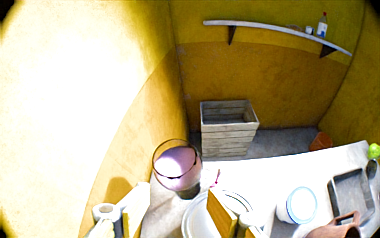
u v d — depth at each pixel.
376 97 0.386
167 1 0.619
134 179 0.336
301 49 0.774
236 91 1.202
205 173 0.429
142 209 0.083
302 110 1.287
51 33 0.082
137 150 0.372
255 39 0.811
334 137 1.078
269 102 1.261
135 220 0.066
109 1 0.176
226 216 0.068
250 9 0.639
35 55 0.069
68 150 0.140
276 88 1.121
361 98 0.600
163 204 0.363
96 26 0.169
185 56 0.976
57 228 0.079
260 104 1.293
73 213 0.120
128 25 0.281
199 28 0.797
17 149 0.055
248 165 0.429
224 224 0.068
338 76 0.831
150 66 0.470
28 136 0.073
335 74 0.829
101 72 0.215
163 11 0.567
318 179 0.325
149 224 0.316
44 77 0.092
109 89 0.247
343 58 0.661
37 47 0.068
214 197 0.098
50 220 0.074
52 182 0.100
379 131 0.371
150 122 0.481
